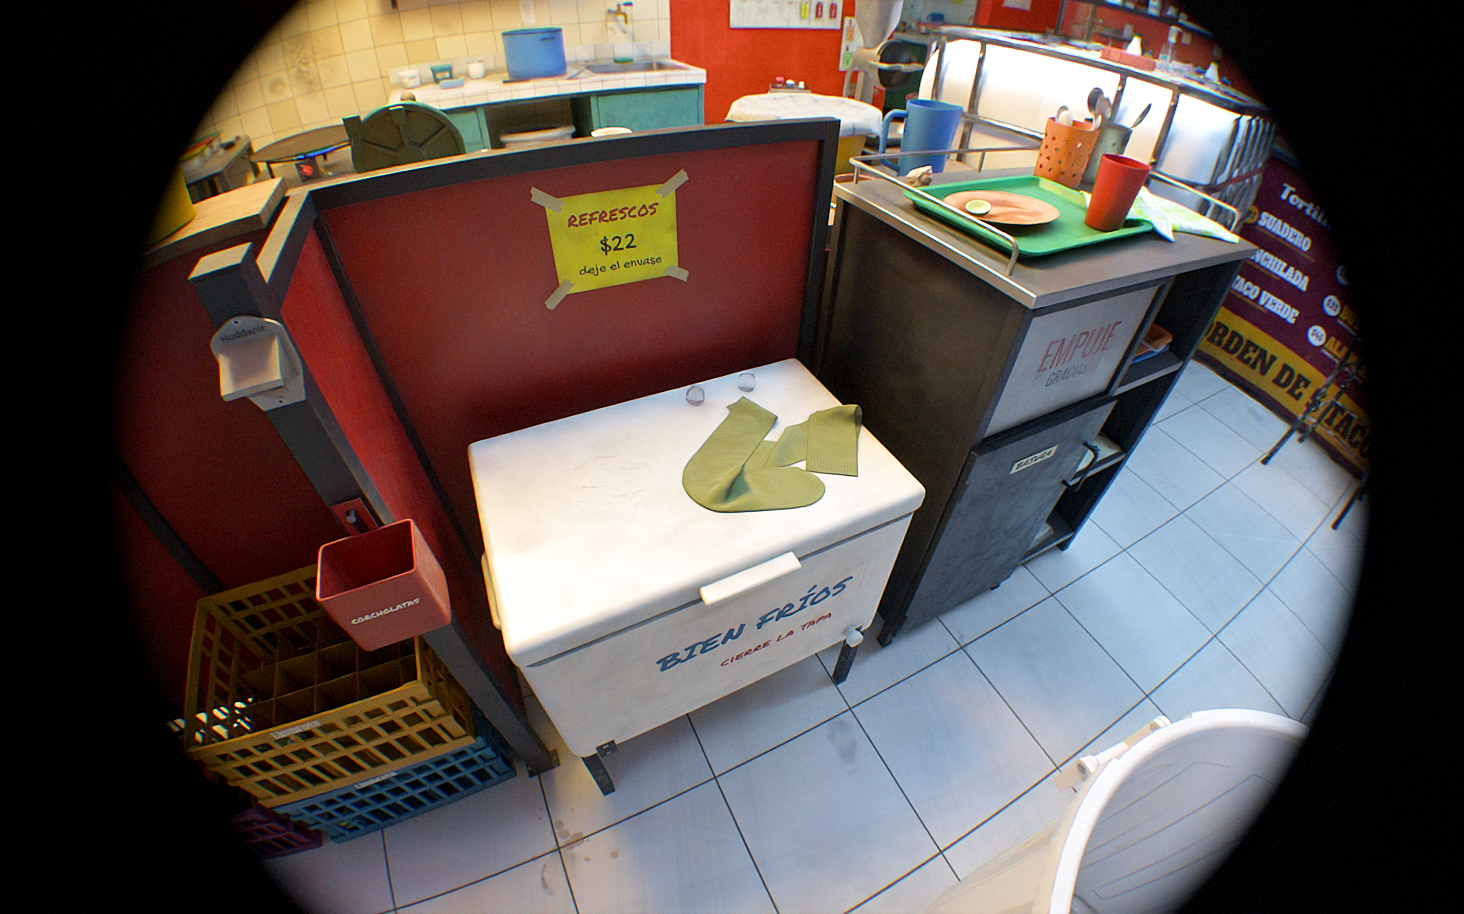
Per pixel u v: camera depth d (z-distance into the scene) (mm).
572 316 894
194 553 819
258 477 806
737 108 1243
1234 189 1461
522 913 921
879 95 3784
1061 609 1435
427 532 812
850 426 908
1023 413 910
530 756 1040
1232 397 2199
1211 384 2264
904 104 5575
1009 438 916
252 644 924
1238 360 2206
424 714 808
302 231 545
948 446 946
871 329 1047
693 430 899
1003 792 1101
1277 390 2077
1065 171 1028
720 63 3200
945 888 970
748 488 803
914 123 1139
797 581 811
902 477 832
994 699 1255
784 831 1051
